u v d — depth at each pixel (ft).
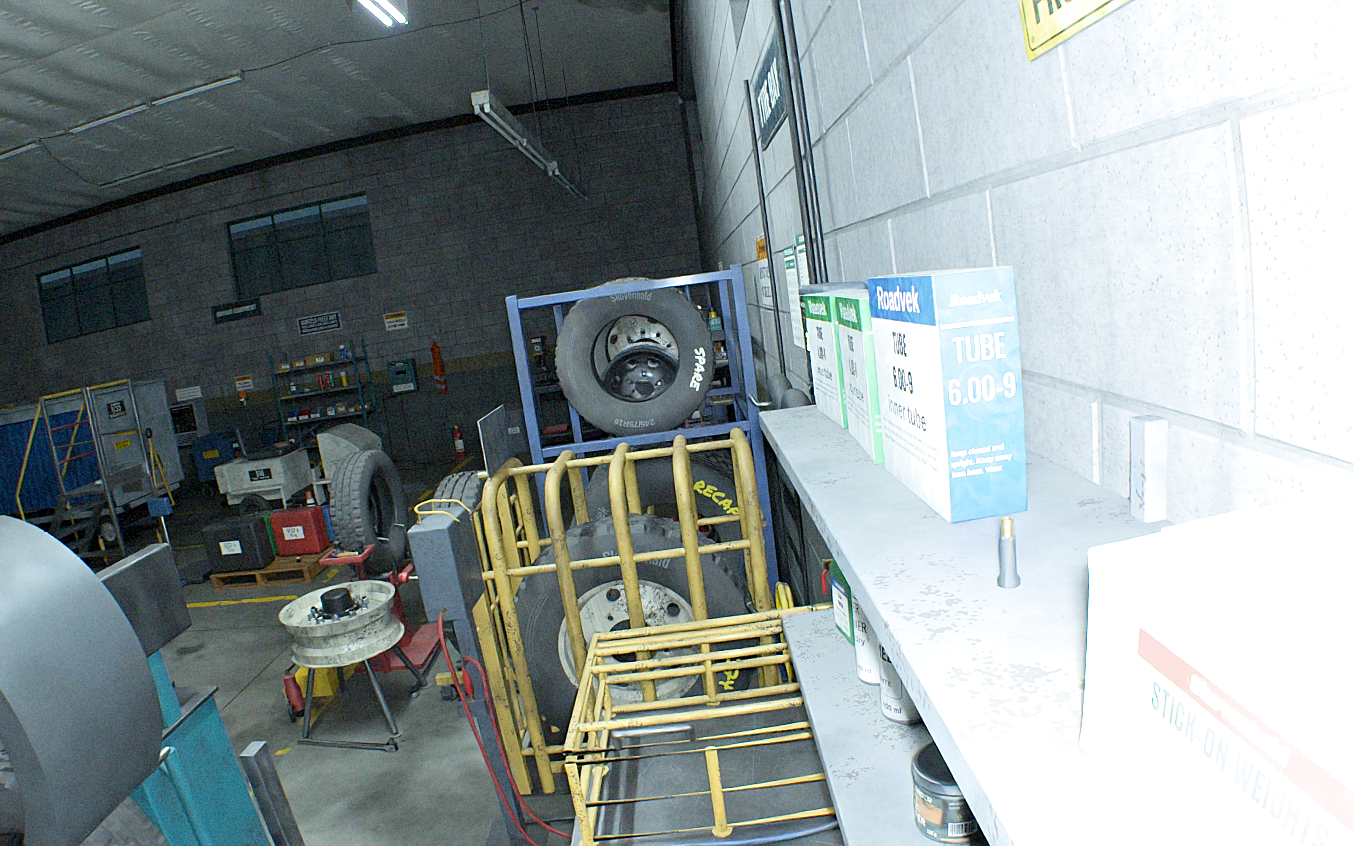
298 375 36.133
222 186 34.370
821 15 4.455
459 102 32.026
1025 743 0.984
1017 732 1.013
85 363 35.915
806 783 5.146
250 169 34.100
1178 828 0.706
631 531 9.986
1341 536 0.754
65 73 19.659
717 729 6.013
